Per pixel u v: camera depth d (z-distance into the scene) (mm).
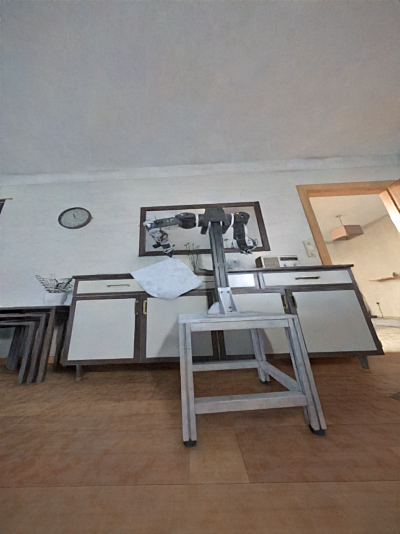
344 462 451
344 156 1910
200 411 548
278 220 1777
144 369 1174
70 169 1947
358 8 940
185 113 1422
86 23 955
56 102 1314
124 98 1305
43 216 1890
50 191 2004
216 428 591
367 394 766
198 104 1362
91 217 1855
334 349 976
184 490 397
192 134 1600
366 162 1956
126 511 361
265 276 1130
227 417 647
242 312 824
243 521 337
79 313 1089
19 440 571
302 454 479
